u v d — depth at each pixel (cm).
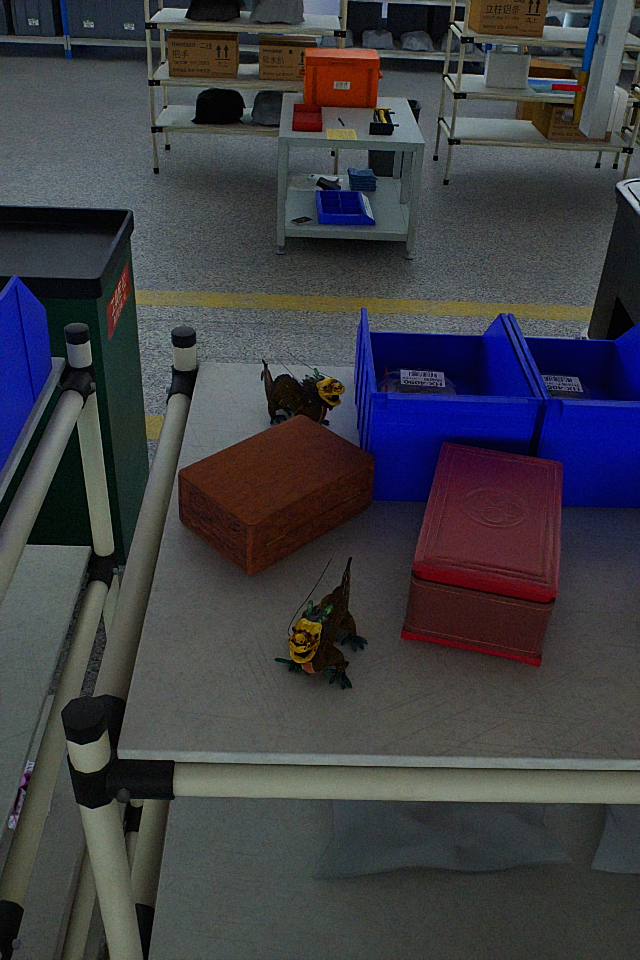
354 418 97.4
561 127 558.9
